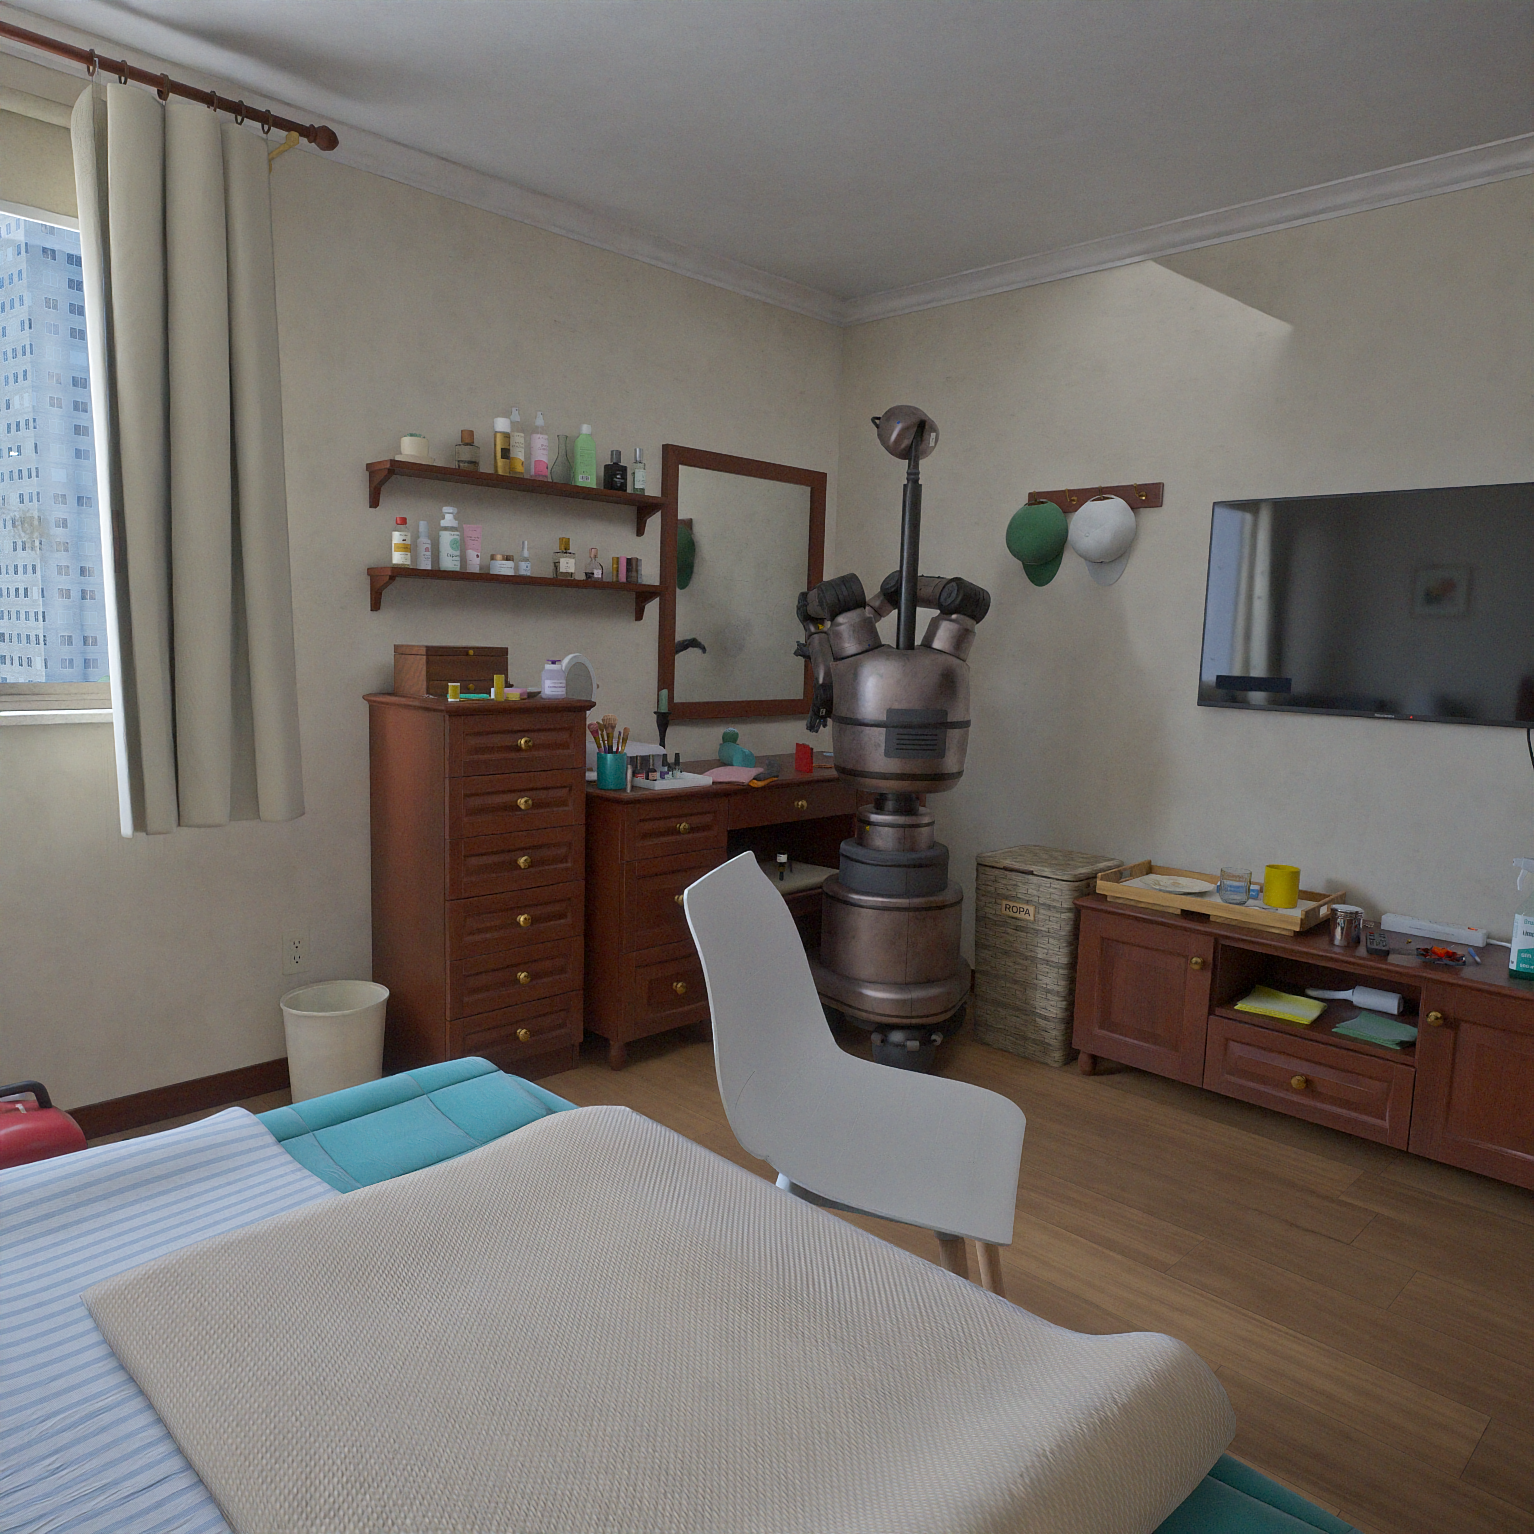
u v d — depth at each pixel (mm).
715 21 2161
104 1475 806
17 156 2245
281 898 2801
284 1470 793
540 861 2859
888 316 3866
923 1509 719
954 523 3738
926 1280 1043
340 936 2922
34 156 2265
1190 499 3172
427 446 2844
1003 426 3582
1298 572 2922
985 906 3263
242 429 2425
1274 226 2959
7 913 2388
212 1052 2722
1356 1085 2572
